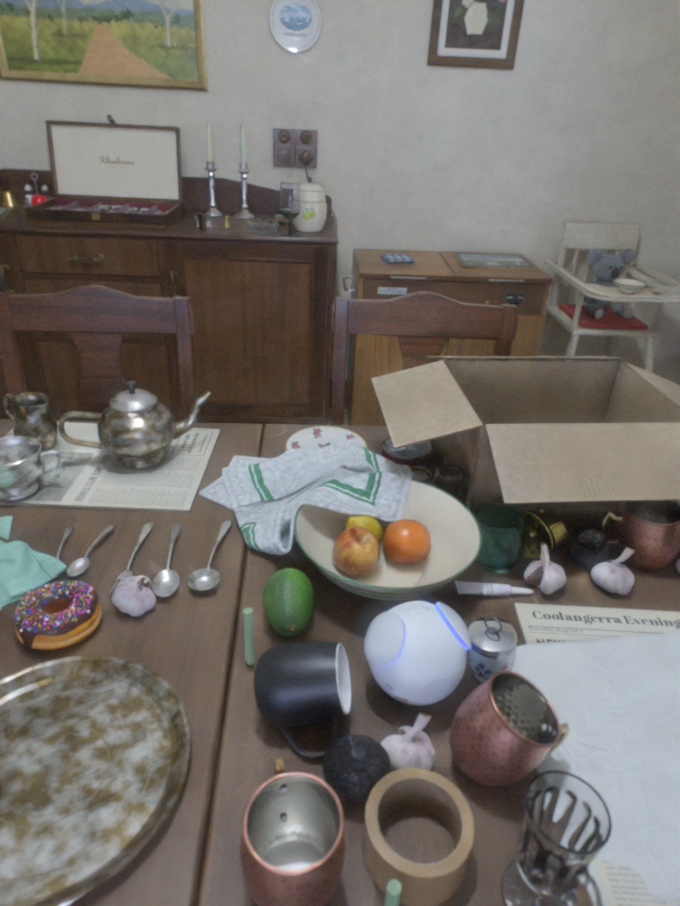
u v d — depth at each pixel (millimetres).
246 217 2550
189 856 593
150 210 2421
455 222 2773
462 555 914
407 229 2779
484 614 884
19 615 790
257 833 581
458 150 2632
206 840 626
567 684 774
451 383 1102
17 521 1025
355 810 637
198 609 869
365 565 887
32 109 2498
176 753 675
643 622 875
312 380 2562
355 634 841
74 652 796
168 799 624
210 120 2540
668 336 3078
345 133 2583
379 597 829
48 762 664
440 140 2610
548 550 964
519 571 967
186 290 2367
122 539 995
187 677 770
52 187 2598
